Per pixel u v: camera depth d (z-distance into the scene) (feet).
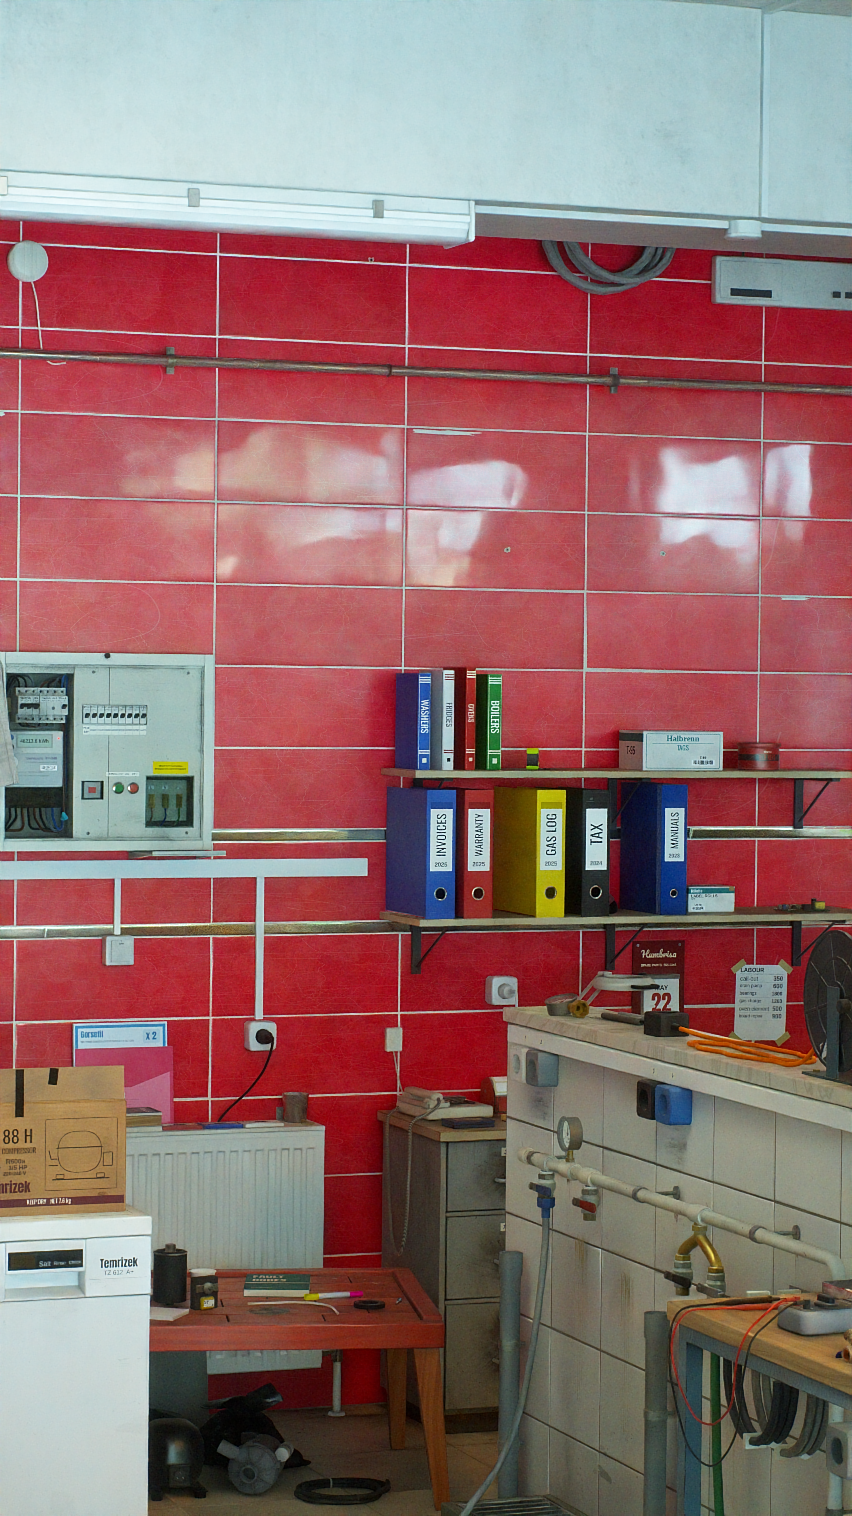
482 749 29.012
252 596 28.792
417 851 28.563
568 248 29.396
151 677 28.176
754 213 24.874
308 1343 25.418
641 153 24.551
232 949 28.815
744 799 30.435
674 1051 21.908
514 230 25.771
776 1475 20.645
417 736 28.711
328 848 29.087
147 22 23.256
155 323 28.436
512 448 29.574
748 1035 30.504
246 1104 28.894
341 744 29.104
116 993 28.473
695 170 24.702
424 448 29.292
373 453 29.134
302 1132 28.569
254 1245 28.462
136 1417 21.421
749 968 30.490
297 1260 28.615
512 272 29.531
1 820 27.728
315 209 23.754
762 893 30.523
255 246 28.721
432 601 29.357
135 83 23.239
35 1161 21.351
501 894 29.427
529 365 29.609
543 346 29.648
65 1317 21.244
